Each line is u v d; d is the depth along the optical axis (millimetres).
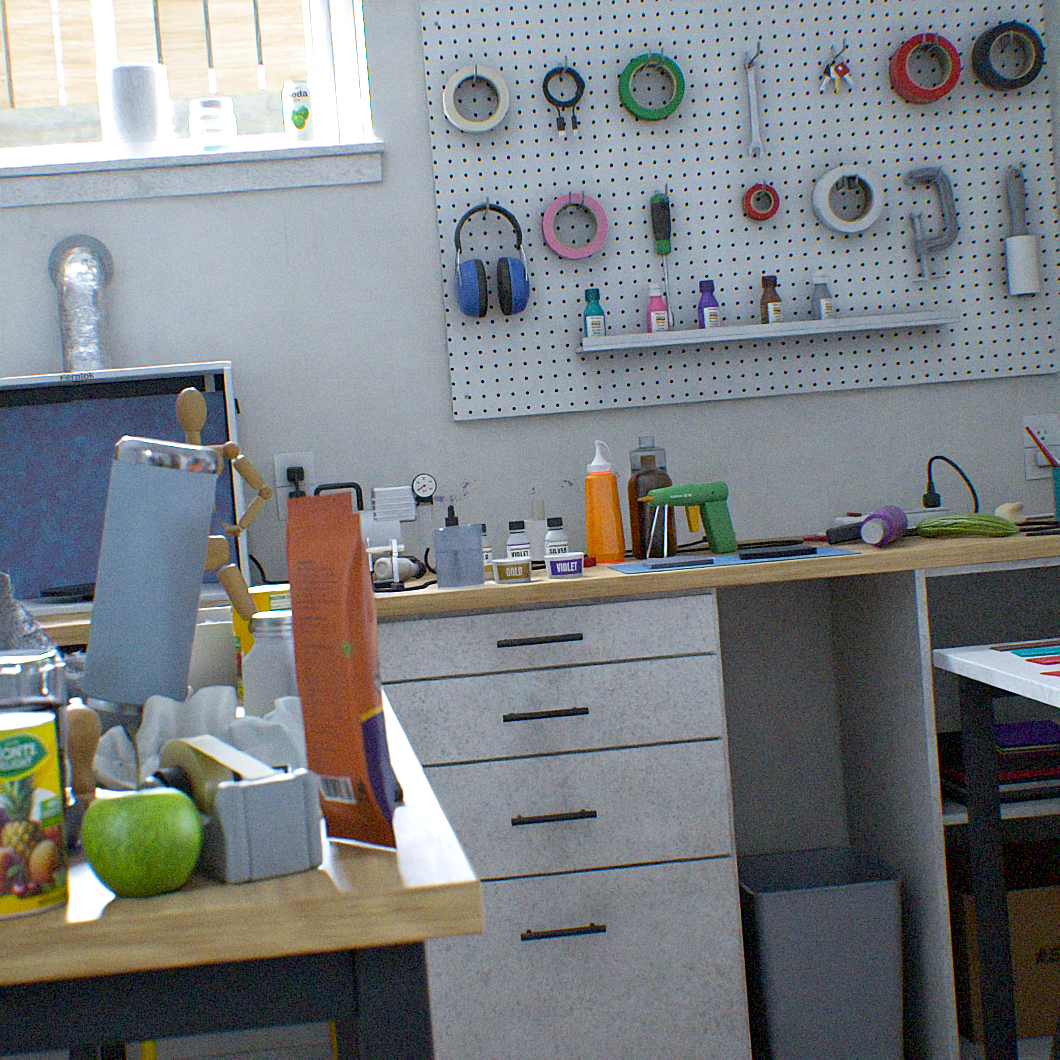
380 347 3992
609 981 3488
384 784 1339
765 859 3892
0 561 3828
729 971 3508
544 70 3984
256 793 1280
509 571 3457
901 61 3996
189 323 3954
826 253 4053
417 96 3983
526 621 3452
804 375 4057
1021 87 4082
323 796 1375
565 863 3473
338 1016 1279
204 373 3790
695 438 4061
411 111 3983
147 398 3845
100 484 3842
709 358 4037
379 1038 1275
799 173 4042
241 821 1275
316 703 1361
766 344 4047
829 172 4009
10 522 3827
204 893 1260
